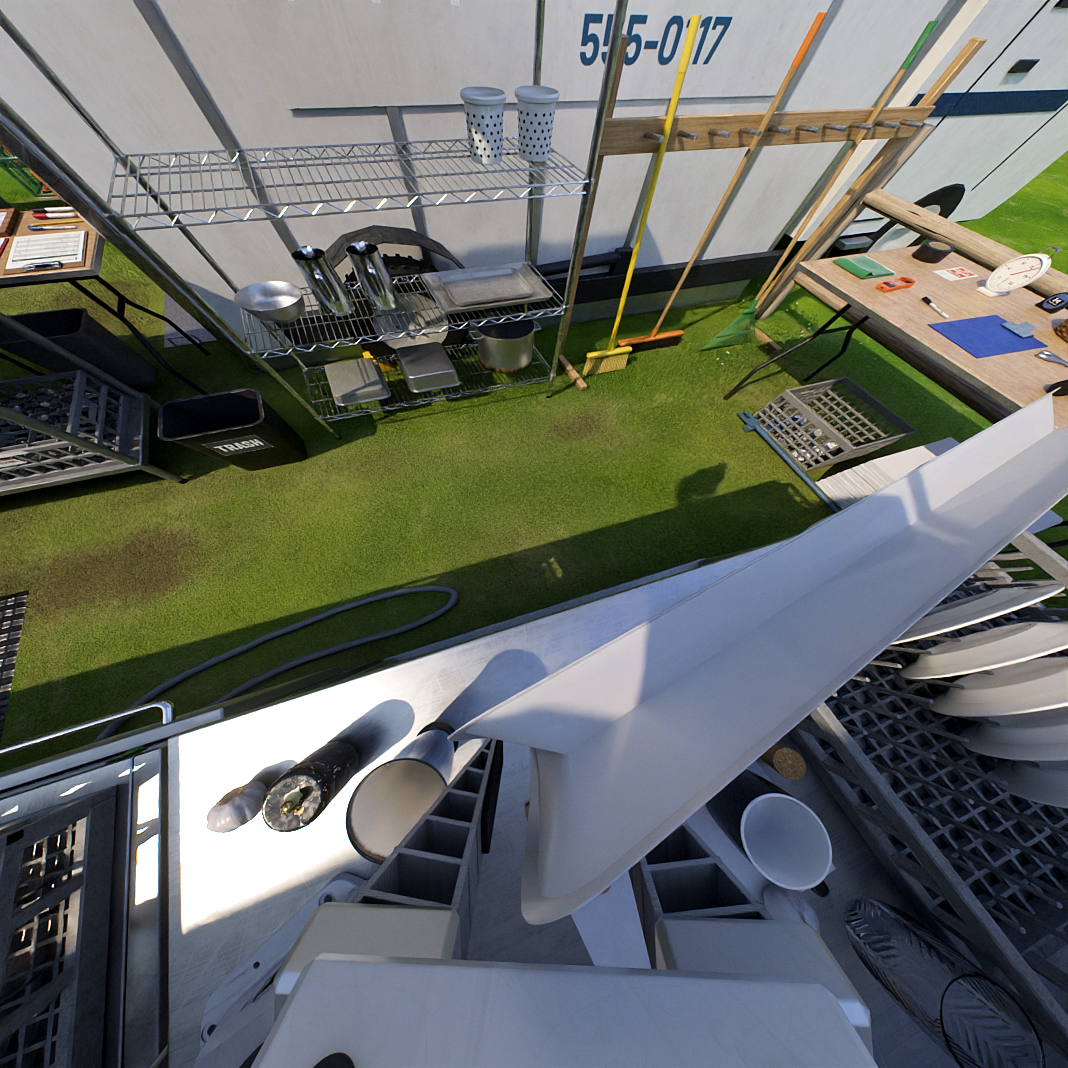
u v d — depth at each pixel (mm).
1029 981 278
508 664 460
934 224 1490
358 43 955
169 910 339
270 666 1197
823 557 85
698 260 2017
